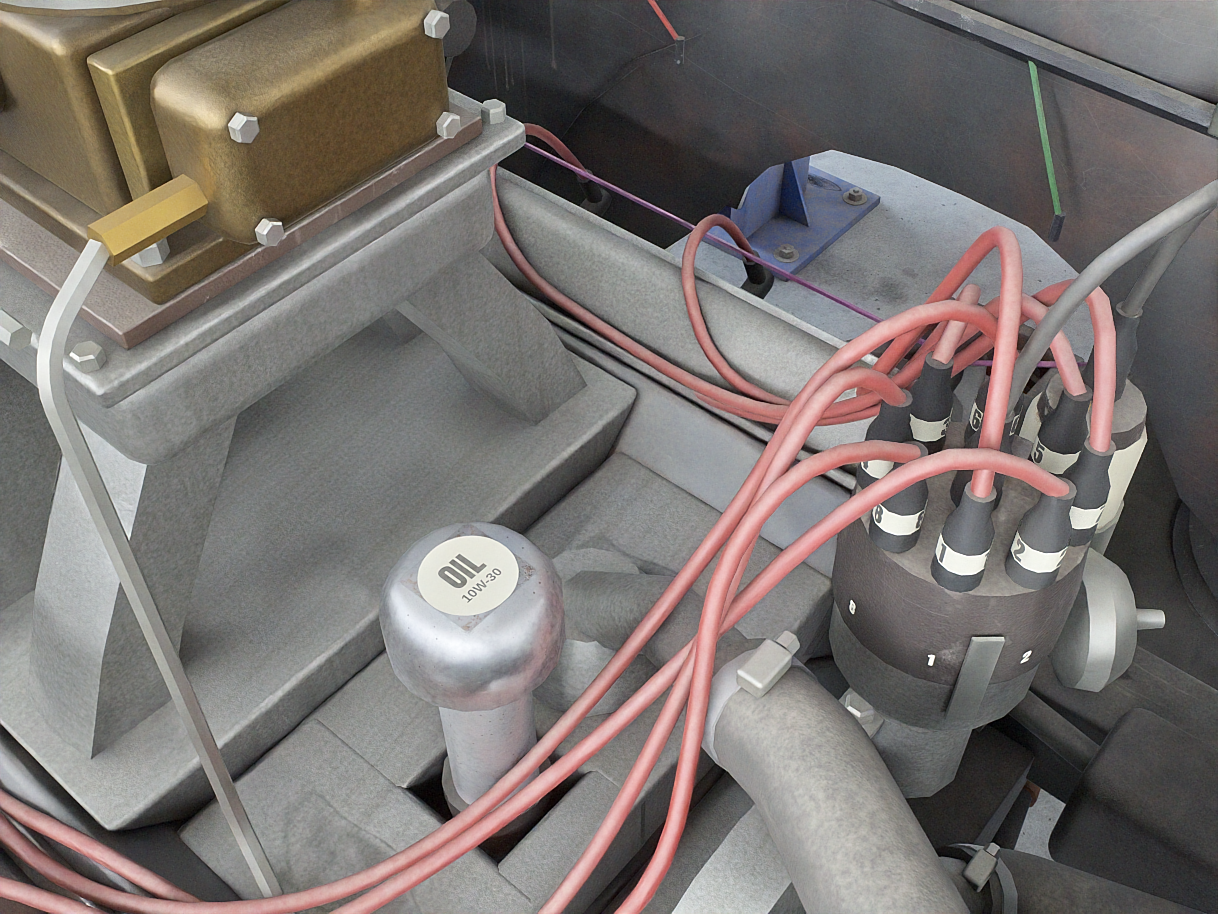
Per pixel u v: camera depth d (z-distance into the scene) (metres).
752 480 0.486
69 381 0.430
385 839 0.548
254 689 0.571
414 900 0.529
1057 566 0.475
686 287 0.713
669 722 0.481
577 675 0.574
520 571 0.464
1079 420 0.492
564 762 0.487
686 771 0.469
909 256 2.405
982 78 0.833
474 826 0.487
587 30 1.065
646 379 0.706
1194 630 1.636
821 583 0.639
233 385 0.476
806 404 0.448
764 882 0.513
